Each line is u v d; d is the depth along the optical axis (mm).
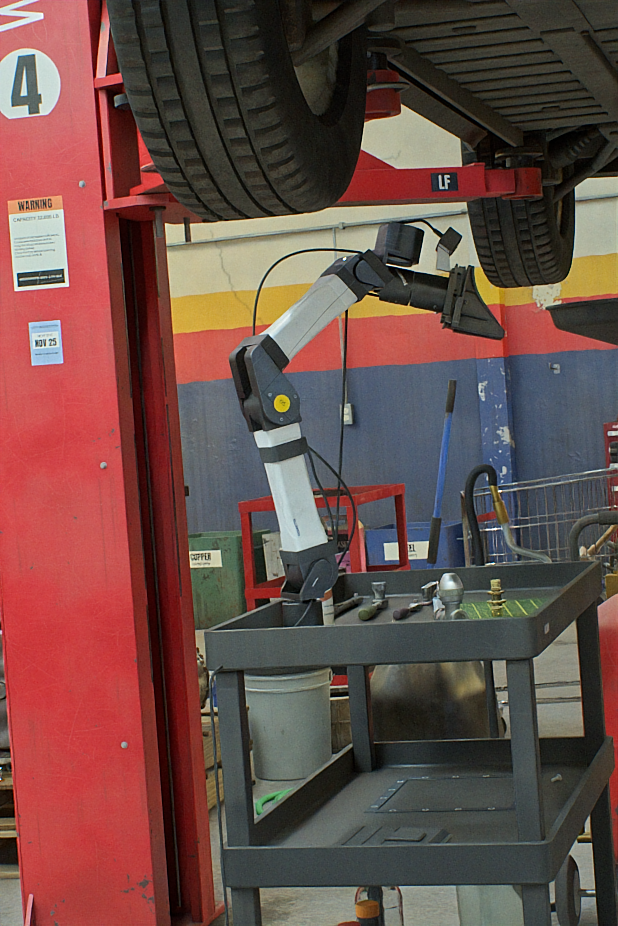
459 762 3737
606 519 4325
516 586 3695
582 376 10855
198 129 2712
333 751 7022
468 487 4516
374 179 4837
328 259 11407
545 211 5229
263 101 2673
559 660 8987
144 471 4855
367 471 11385
